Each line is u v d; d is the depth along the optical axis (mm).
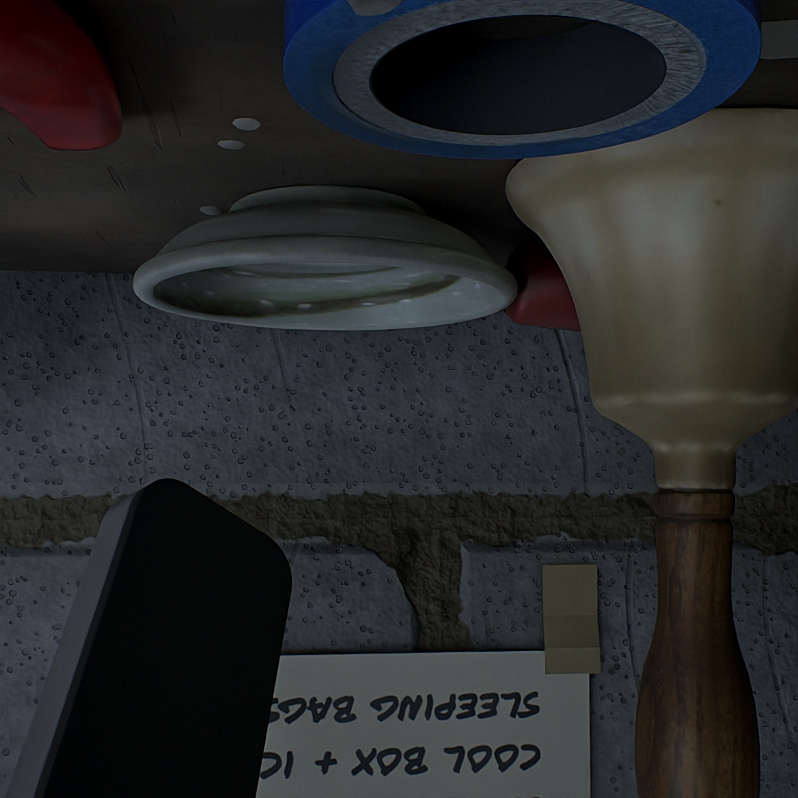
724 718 188
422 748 321
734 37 109
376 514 328
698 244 180
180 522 99
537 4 101
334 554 325
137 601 91
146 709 86
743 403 184
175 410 323
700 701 189
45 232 260
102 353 322
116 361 322
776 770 337
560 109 140
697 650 192
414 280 266
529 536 333
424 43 139
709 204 177
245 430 325
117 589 89
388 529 328
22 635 312
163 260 203
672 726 190
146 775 84
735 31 108
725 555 196
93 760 80
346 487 327
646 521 339
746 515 343
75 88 133
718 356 183
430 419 333
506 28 140
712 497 195
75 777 79
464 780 321
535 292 254
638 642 335
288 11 113
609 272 192
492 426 335
